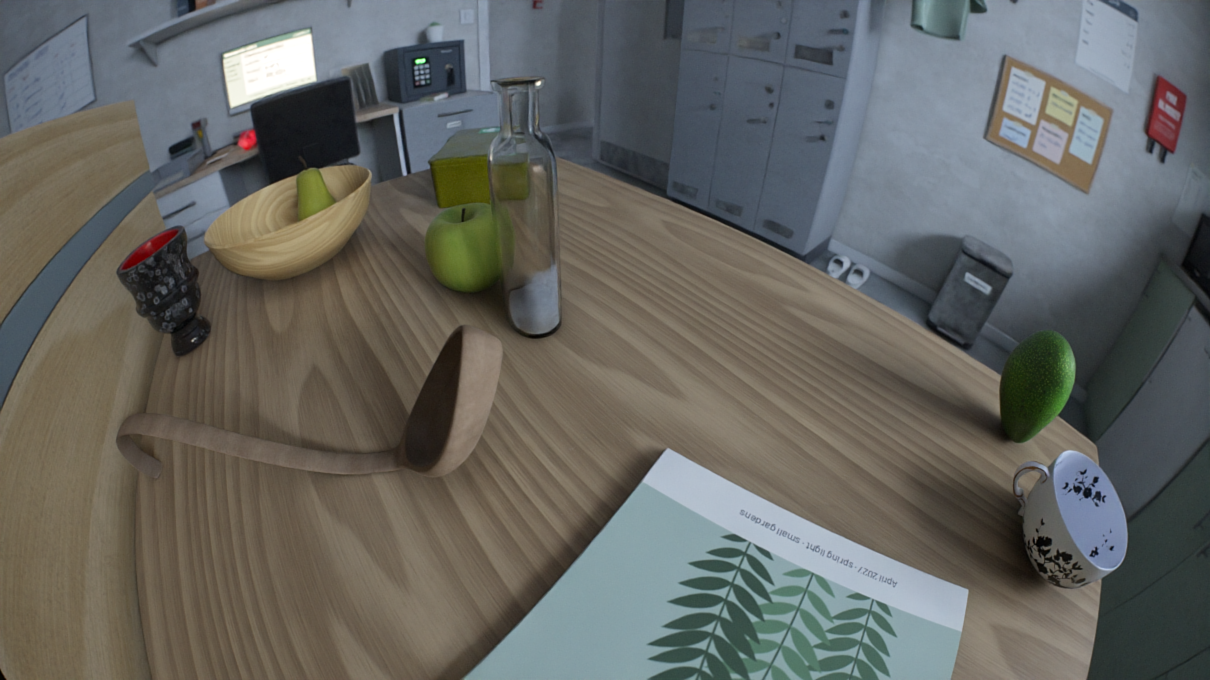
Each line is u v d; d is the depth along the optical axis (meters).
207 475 0.161
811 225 1.702
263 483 0.171
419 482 0.195
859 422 0.240
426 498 0.188
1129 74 0.470
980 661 0.094
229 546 0.132
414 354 0.277
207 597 0.102
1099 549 0.095
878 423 0.239
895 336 0.318
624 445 0.227
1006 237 1.286
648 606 0.148
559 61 3.609
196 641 0.078
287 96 0.944
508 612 0.145
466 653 0.126
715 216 2.180
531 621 0.139
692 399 0.258
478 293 0.342
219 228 0.314
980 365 0.285
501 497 0.195
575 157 3.212
